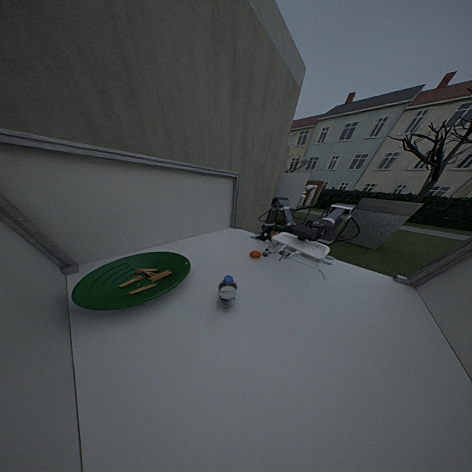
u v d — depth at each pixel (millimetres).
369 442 227
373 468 205
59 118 631
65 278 518
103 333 351
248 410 249
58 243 524
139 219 690
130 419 230
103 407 239
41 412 189
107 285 462
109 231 623
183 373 290
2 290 255
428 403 276
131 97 749
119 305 358
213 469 195
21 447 152
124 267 548
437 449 225
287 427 235
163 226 804
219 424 232
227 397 262
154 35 699
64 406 220
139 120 814
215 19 823
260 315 436
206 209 981
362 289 596
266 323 412
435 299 515
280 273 661
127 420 228
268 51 1135
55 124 632
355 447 221
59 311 362
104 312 404
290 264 749
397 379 309
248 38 990
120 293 448
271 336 377
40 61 541
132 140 837
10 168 382
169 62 781
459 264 516
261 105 1349
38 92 569
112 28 611
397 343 386
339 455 213
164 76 795
